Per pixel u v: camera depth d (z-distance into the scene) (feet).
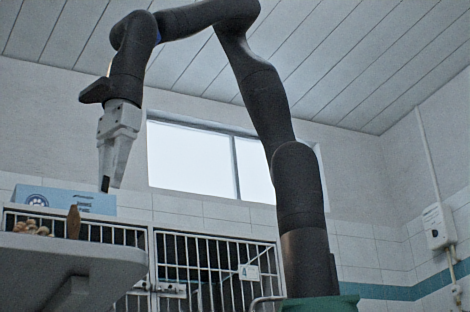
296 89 14.224
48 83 12.600
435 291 13.786
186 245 9.876
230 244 10.674
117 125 4.127
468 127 13.777
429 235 13.738
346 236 14.238
